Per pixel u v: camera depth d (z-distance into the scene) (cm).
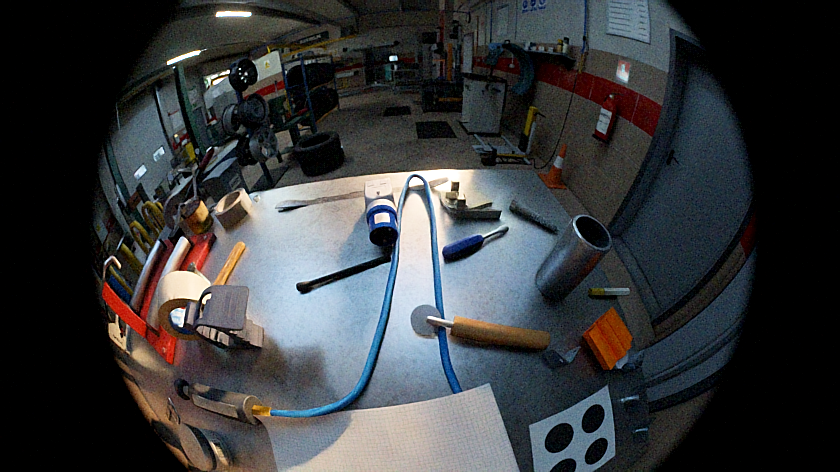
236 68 107.4
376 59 1044.2
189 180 172.6
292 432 12.4
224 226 35.8
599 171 149.8
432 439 14.0
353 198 41.4
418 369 19.9
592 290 23.8
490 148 252.0
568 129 182.7
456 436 13.8
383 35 715.3
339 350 21.1
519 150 252.9
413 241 33.2
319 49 706.7
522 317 23.7
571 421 12.6
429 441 13.8
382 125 342.3
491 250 31.6
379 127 334.7
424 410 16.4
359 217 37.3
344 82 834.1
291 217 37.9
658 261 98.0
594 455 7.3
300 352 20.3
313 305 25.1
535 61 198.5
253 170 261.0
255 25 298.3
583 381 16.1
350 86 900.0
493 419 14.5
